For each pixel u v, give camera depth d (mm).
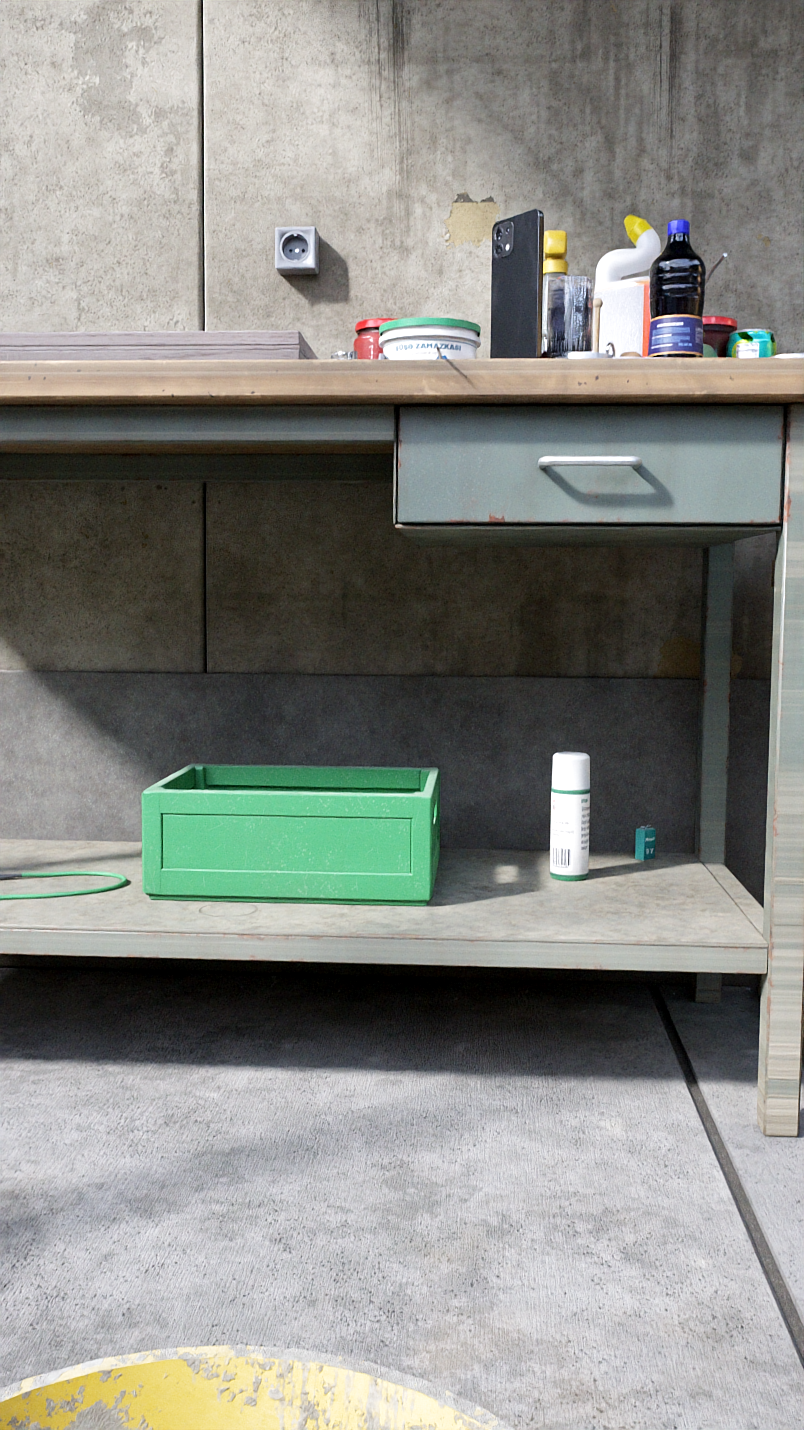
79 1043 1726
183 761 2026
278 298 1963
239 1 1929
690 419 1375
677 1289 1121
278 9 1926
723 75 1892
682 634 1967
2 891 1646
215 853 1586
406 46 1918
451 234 1938
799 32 1880
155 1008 1875
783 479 1383
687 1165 1368
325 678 2000
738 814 1975
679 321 1401
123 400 1391
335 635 2003
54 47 1953
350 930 1466
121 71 1949
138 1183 1315
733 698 1960
